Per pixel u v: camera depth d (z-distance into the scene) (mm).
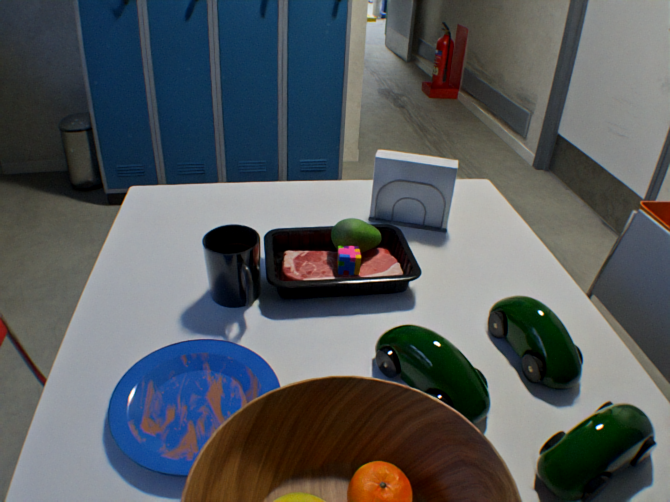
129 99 2157
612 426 474
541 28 2885
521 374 631
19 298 1816
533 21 2968
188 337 663
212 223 914
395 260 802
